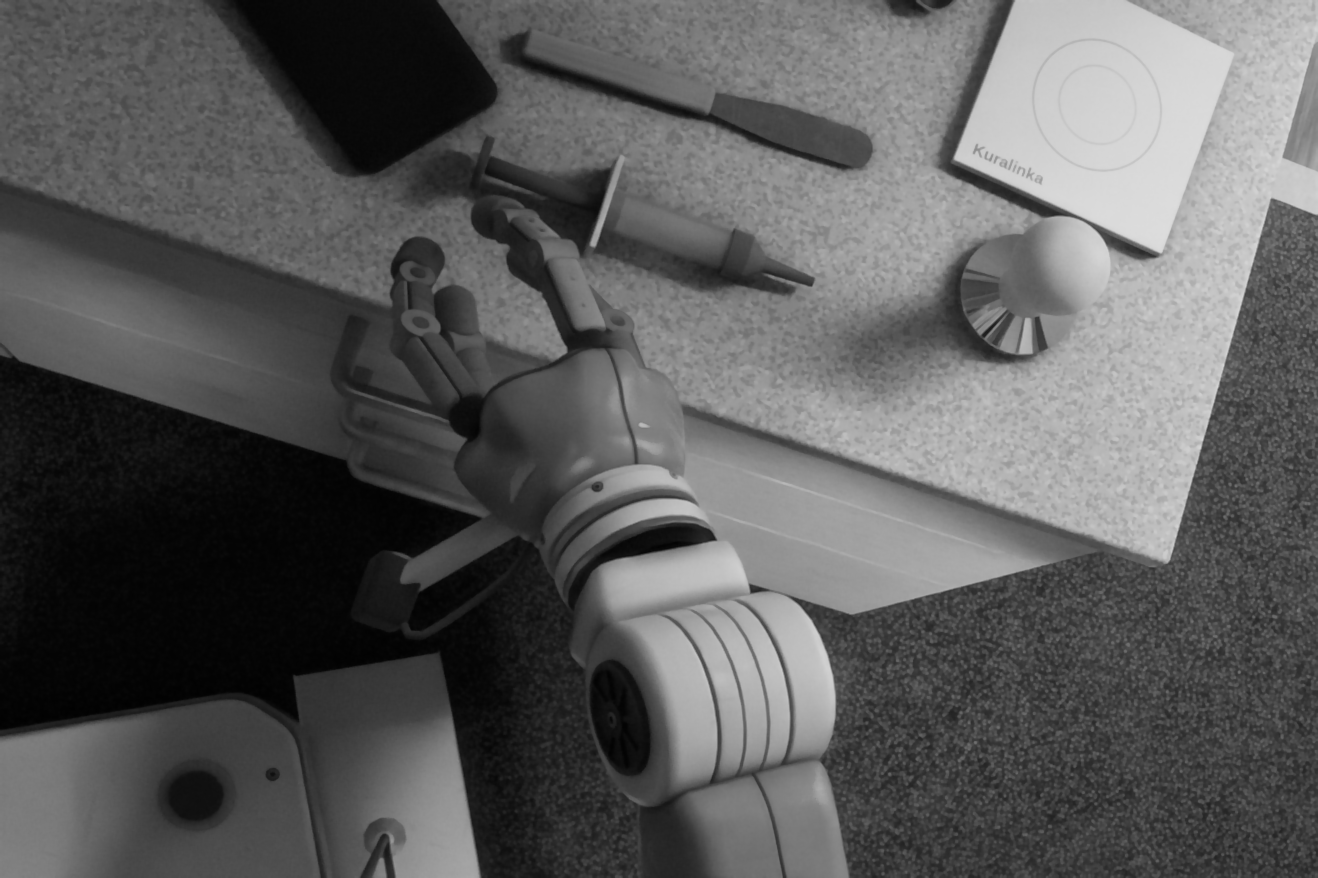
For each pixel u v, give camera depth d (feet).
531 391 2.755
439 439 4.825
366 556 5.978
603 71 3.398
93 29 3.186
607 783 6.156
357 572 5.968
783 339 3.497
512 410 2.748
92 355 4.984
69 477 5.745
